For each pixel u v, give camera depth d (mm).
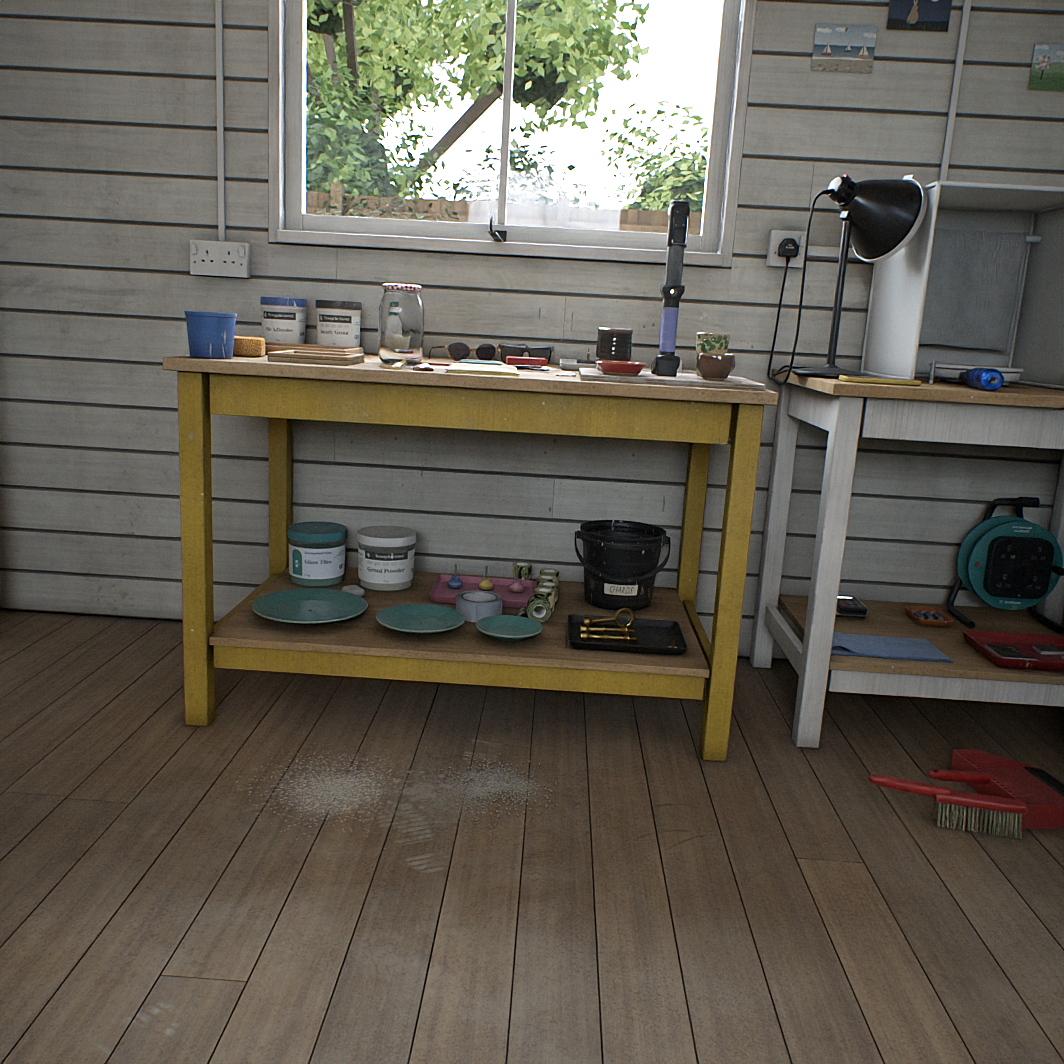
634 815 1807
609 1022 1268
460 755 2013
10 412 2642
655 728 2203
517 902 1518
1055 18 2335
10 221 2533
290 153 2506
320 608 2241
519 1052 1208
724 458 2593
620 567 2362
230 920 1434
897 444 2567
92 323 2581
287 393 1934
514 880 1577
